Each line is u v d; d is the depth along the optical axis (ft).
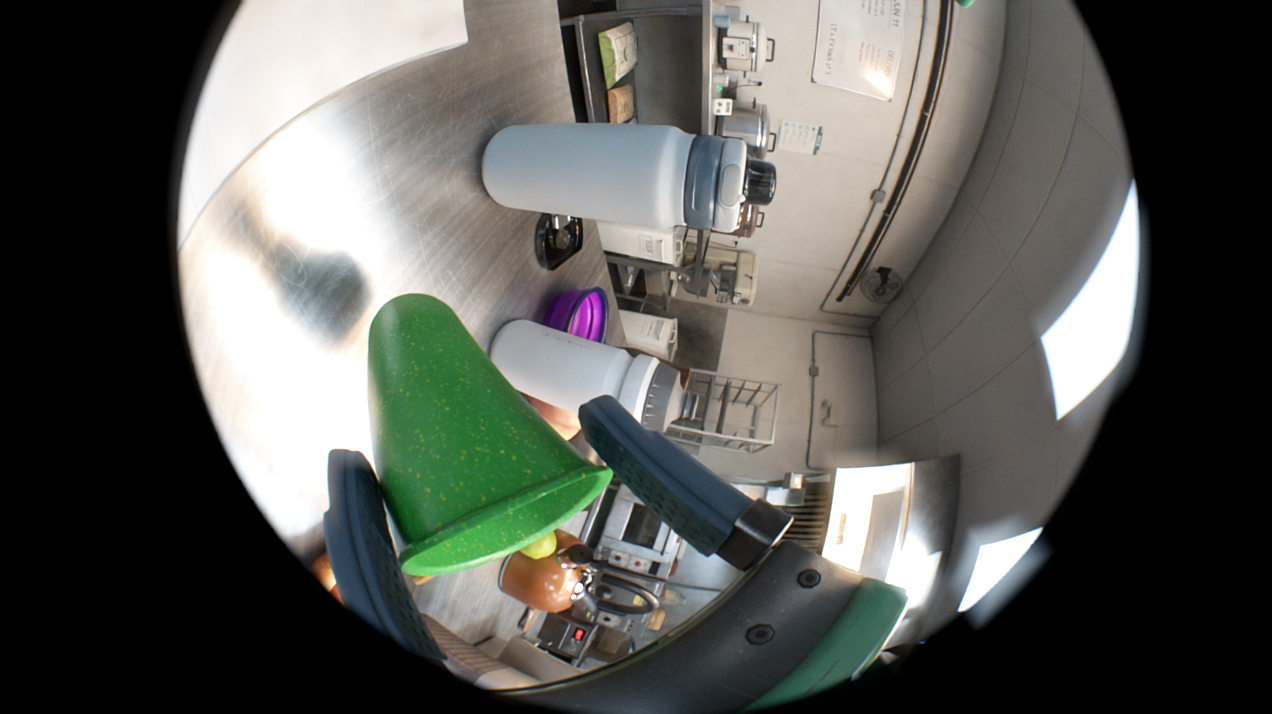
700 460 7.485
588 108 4.933
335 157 0.302
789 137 6.534
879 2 3.580
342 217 0.341
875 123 5.486
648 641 2.560
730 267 8.542
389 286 0.470
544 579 0.684
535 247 1.029
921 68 4.109
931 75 4.079
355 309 0.379
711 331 10.969
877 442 6.780
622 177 0.580
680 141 0.584
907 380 6.572
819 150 6.489
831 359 9.531
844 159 6.394
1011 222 3.285
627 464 0.208
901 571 1.502
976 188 4.662
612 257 7.631
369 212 0.405
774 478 6.736
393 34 0.301
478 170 0.703
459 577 0.416
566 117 1.064
